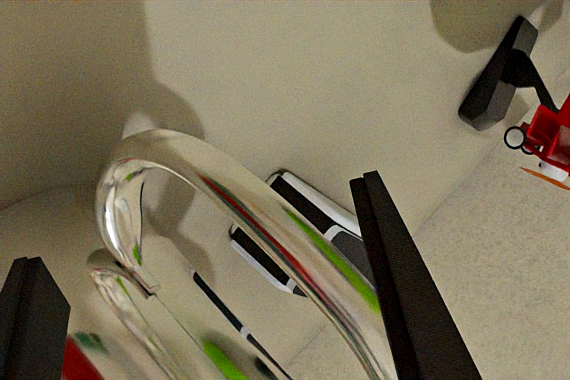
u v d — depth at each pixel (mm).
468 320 420
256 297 329
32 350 91
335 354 429
